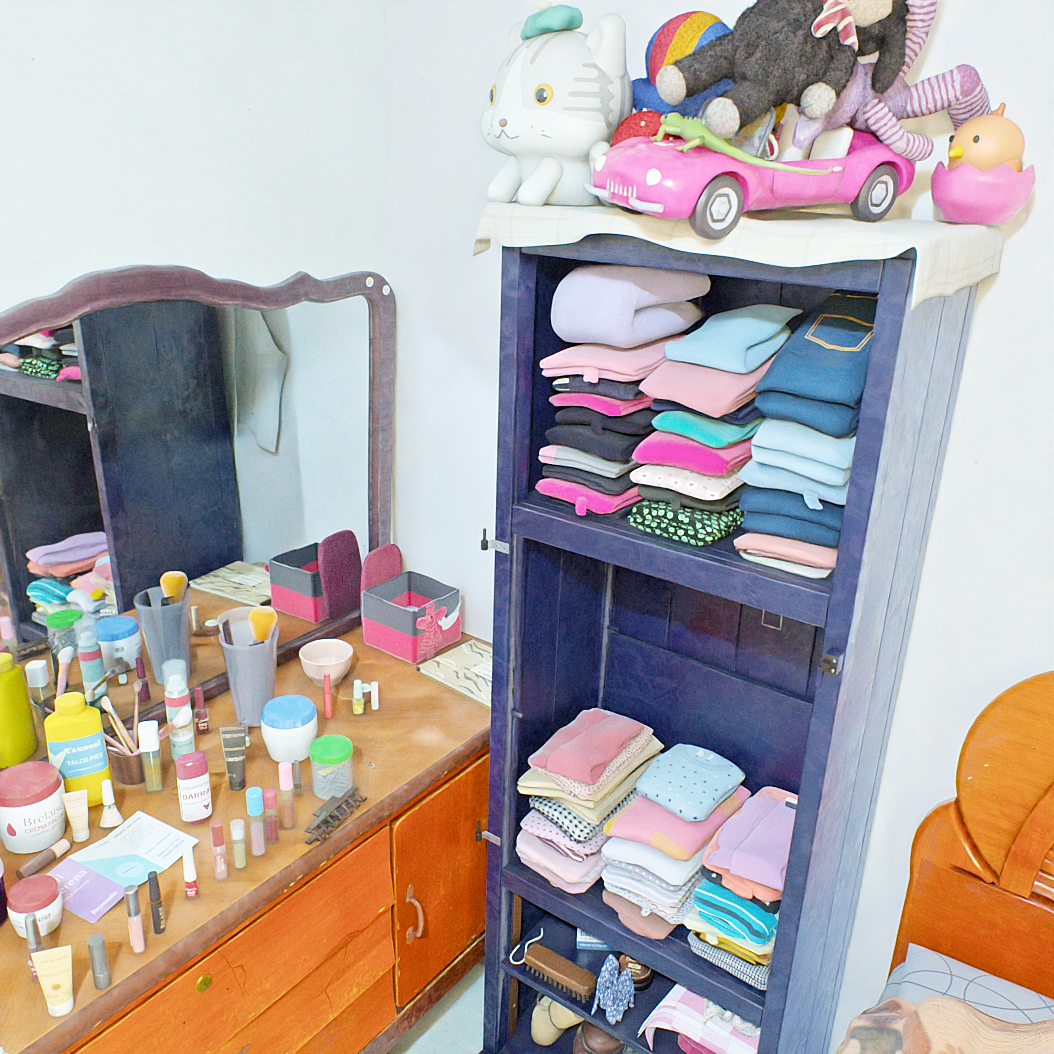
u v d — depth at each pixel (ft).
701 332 4.663
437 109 6.151
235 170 5.588
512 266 4.596
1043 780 4.934
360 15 6.041
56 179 4.786
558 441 4.906
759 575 4.294
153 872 4.268
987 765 5.081
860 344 4.189
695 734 6.053
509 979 6.301
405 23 6.114
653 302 4.706
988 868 5.242
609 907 5.583
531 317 4.758
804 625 5.501
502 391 4.836
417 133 6.294
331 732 5.869
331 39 5.909
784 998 4.852
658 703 6.165
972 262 4.081
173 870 4.734
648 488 4.694
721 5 4.959
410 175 6.421
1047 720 4.840
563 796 5.570
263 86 5.604
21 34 4.500
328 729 5.898
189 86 5.235
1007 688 4.954
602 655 6.264
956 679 5.210
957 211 4.196
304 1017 5.234
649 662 6.140
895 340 3.674
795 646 5.571
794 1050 5.347
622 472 4.861
